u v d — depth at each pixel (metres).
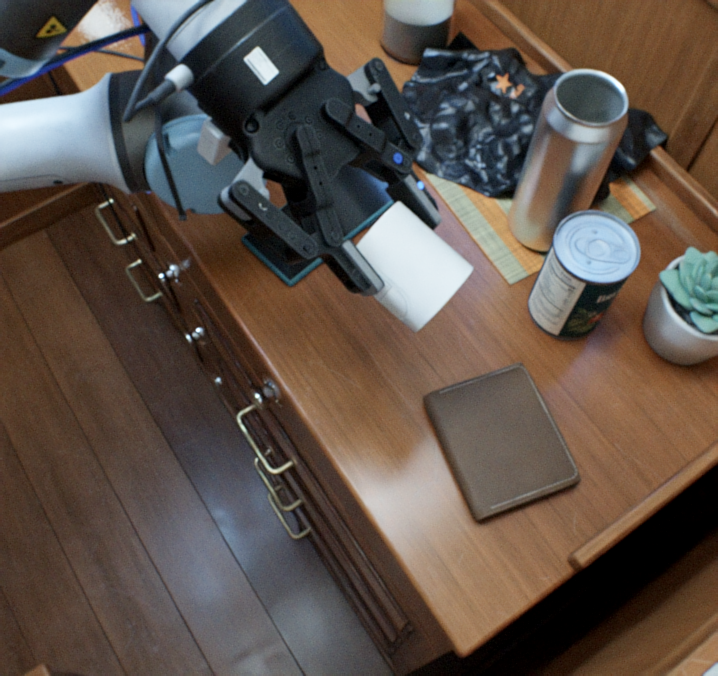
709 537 0.770
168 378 1.544
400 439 0.604
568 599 1.281
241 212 0.400
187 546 1.390
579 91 0.585
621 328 0.651
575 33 0.756
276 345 0.643
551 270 0.584
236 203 0.393
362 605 1.118
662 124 0.719
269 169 0.403
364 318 0.655
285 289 0.668
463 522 0.574
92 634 1.317
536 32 0.808
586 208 0.633
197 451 1.473
